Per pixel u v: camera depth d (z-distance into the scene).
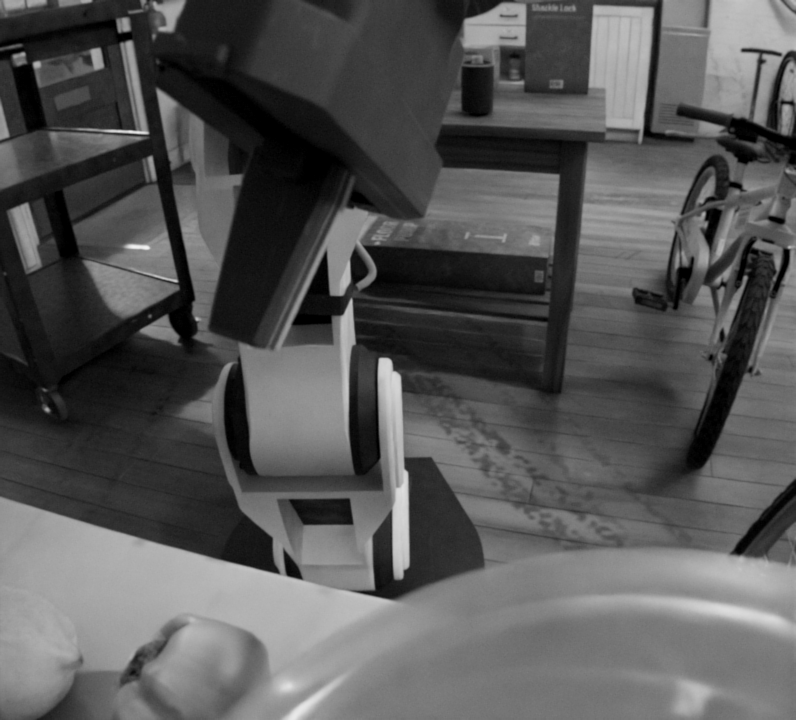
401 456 0.710
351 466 0.674
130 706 0.179
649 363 1.863
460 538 1.129
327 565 0.878
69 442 1.676
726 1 3.711
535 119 1.445
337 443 0.654
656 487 1.434
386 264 1.892
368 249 1.882
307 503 0.816
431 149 0.220
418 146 0.209
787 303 2.137
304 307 0.608
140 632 0.258
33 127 2.037
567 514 1.386
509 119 1.450
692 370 1.821
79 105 3.079
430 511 1.189
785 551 1.241
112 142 1.738
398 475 0.723
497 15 3.804
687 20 3.751
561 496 1.433
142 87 1.634
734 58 3.886
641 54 3.672
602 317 2.103
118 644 0.253
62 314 1.892
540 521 1.374
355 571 0.902
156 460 1.602
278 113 0.164
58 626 0.218
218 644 0.190
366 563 0.866
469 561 1.084
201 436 1.678
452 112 1.534
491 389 1.794
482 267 1.818
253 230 0.196
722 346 1.405
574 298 2.223
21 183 1.427
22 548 0.298
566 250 1.536
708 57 3.938
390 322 2.138
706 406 1.559
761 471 1.448
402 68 0.186
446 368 1.893
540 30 1.645
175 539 1.375
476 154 1.486
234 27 0.143
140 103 3.508
